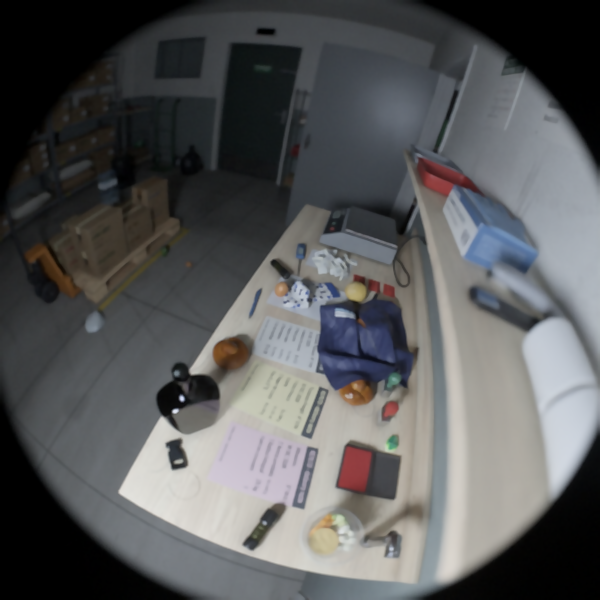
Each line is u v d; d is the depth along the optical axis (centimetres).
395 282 113.2
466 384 21.7
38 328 149.2
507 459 16.5
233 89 332.4
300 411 65.0
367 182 254.7
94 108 256.5
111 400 134.6
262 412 62.9
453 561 11.0
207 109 349.9
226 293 219.3
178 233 267.1
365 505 50.2
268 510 44.5
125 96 333.7
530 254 35.4
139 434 126.2
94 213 167.9
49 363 135.1
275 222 318.0
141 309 188.5
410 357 78.2
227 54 290.0
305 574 91.5
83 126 286.5
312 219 139.0
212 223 292.1
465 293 32.5
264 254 267.4
